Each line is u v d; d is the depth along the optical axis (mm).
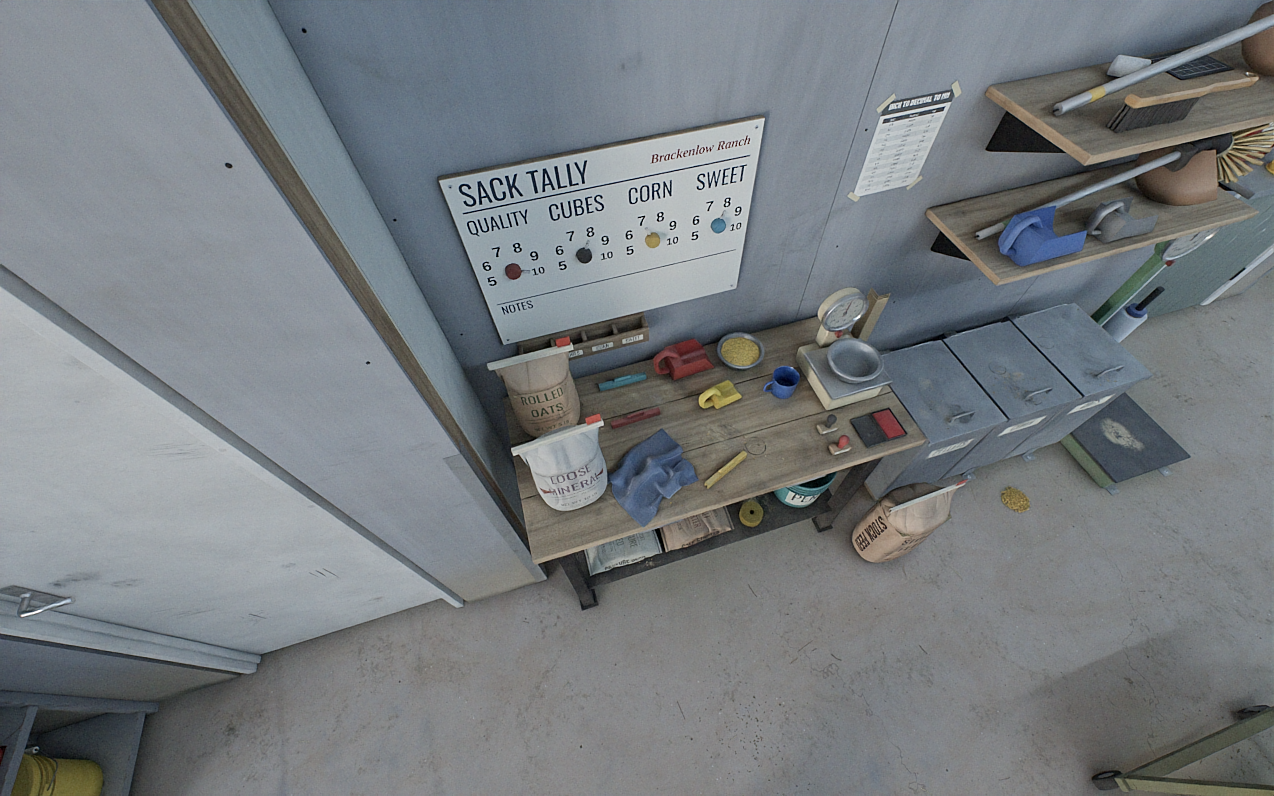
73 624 1464
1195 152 1539
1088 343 2203
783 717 1995
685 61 1088
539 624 2206
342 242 869
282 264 761
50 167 587
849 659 2103
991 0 1184
